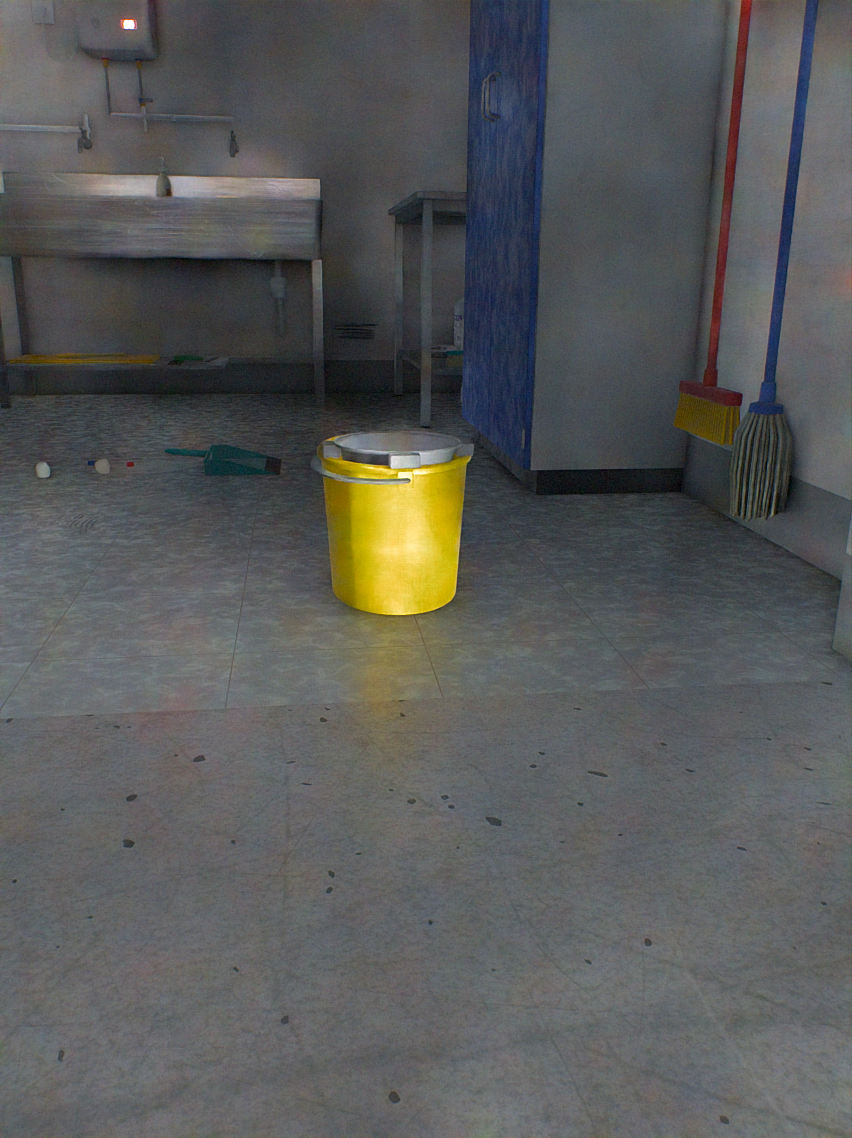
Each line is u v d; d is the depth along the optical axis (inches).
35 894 36.02
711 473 97.50
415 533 63.79
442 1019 30.19
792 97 79.65
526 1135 26.15
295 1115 26.70
